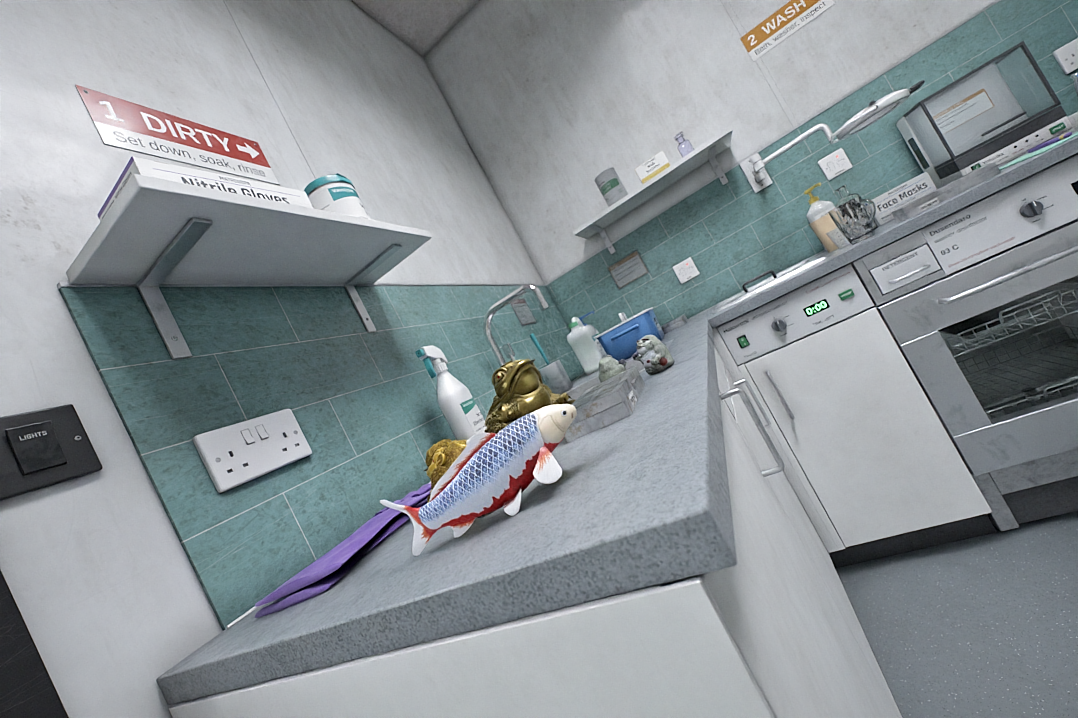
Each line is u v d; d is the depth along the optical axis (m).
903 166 1.569
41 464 0.451
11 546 0.420
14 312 0.498
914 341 1.166
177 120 0.801
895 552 1.321
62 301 0.539
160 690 0.457
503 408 0.727
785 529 0.638
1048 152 1.001
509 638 0.264
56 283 0.543
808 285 1.238
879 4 1.529
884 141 1.578
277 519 0.624
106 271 0.557
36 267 0.533
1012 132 1.287
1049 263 1.013
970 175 1.109
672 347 1.067
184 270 0.634
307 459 0.703
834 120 1.623
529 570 0.255
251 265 0.708
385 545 0.520
